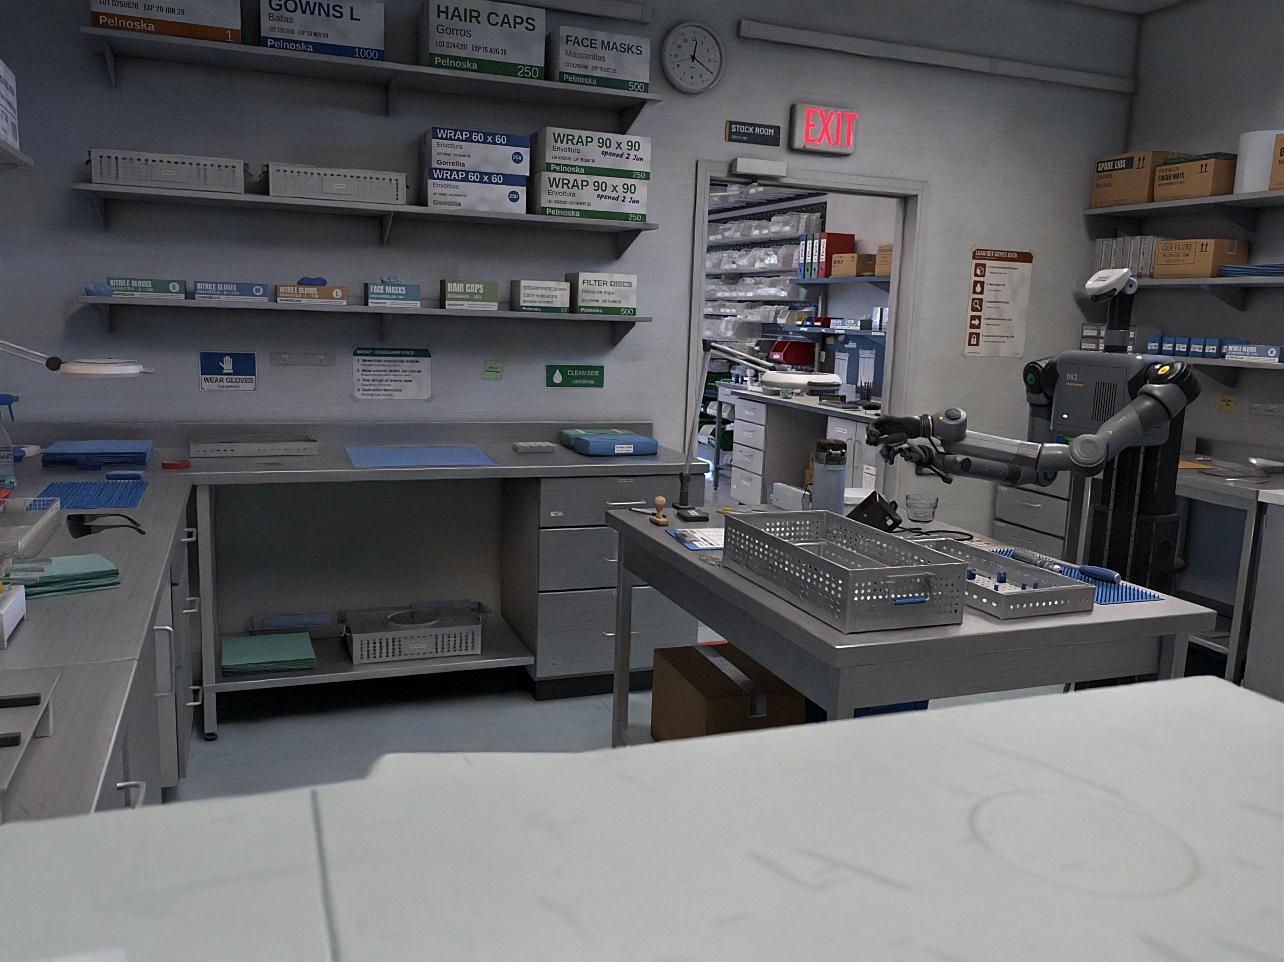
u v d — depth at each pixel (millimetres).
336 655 3780
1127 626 2033
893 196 4851
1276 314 4456
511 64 3761
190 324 3794
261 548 4015
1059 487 4750
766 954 231
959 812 301
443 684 4085
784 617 1965
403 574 4232
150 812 284
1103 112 5099
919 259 4847
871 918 246
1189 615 2090
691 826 287
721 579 2226
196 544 3928
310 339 3952
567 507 3789
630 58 3917
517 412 4290
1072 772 331
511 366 4248
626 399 4453
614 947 231
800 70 4488
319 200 3591
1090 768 335
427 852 268
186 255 3751
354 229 3942
